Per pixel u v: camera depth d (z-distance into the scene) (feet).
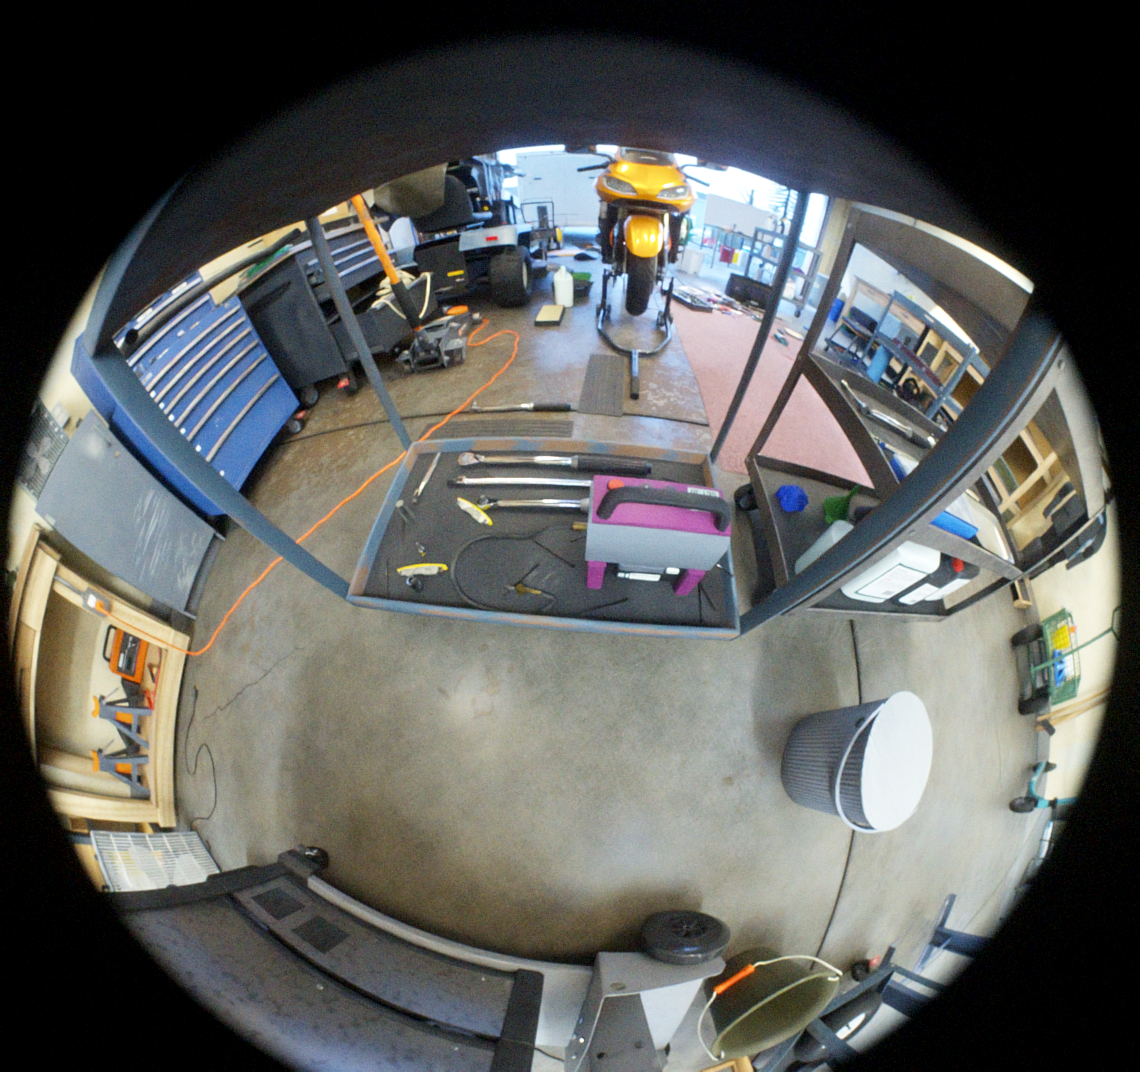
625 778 1.858
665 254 3.203
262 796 1.627
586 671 2.178
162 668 1.640
